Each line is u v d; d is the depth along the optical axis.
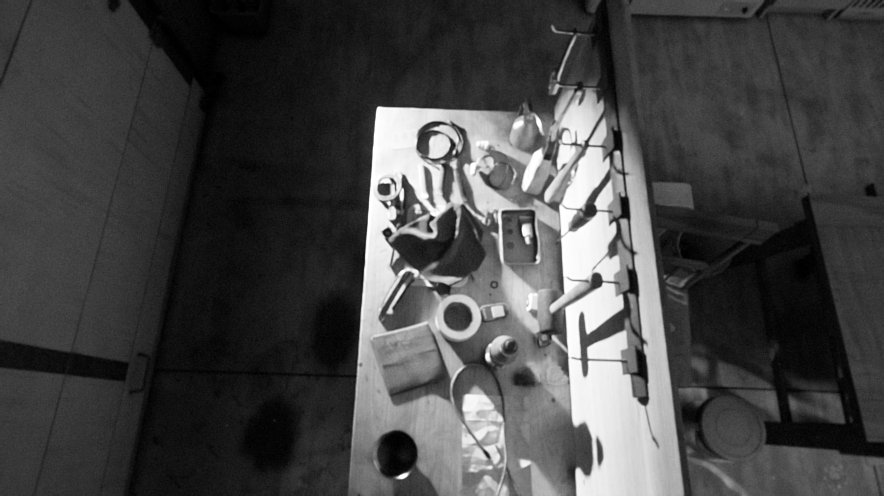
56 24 1.519
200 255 2.303
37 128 1.459
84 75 1.647
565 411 1.241
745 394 2.127
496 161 1.468
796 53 2.717
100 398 1.781
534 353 1.287
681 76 2.659
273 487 1.990
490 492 1.179
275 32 2.725
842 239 1.576
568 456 1.207
